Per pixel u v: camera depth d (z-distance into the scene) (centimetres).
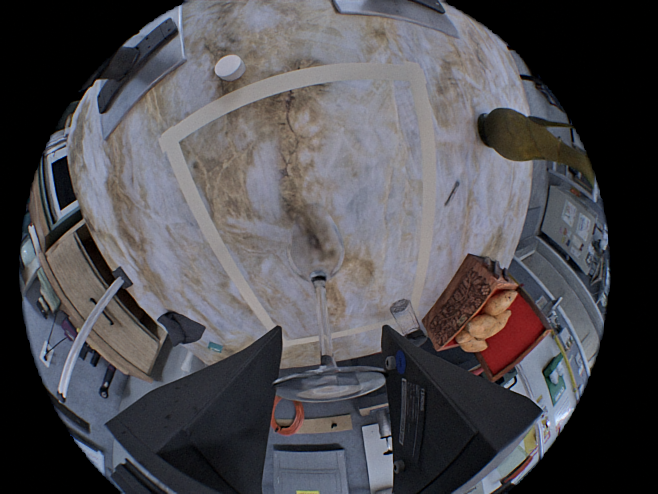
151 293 31.6
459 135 15.9
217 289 31.5
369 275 31.3
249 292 32.3
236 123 15.6
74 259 19.3
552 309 44.2
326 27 7.3
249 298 33.3
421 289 34.8
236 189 20.9
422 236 26.7
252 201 22.2
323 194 22.3
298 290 32.6
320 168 20.2
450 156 18.2
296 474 44.7
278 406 85.5
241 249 26.6
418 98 13.5
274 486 39.1
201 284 30.6
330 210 23.7
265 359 6.4
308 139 17.9
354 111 15.7
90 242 41.7
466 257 29.8
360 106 15.2
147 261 26.2
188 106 12.6
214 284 30.7
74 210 17.3
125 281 27.4
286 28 7.2
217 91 12.3
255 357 5.6
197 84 10.8
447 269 31.8
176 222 22.5
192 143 16.0
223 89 12.3
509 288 23.2
